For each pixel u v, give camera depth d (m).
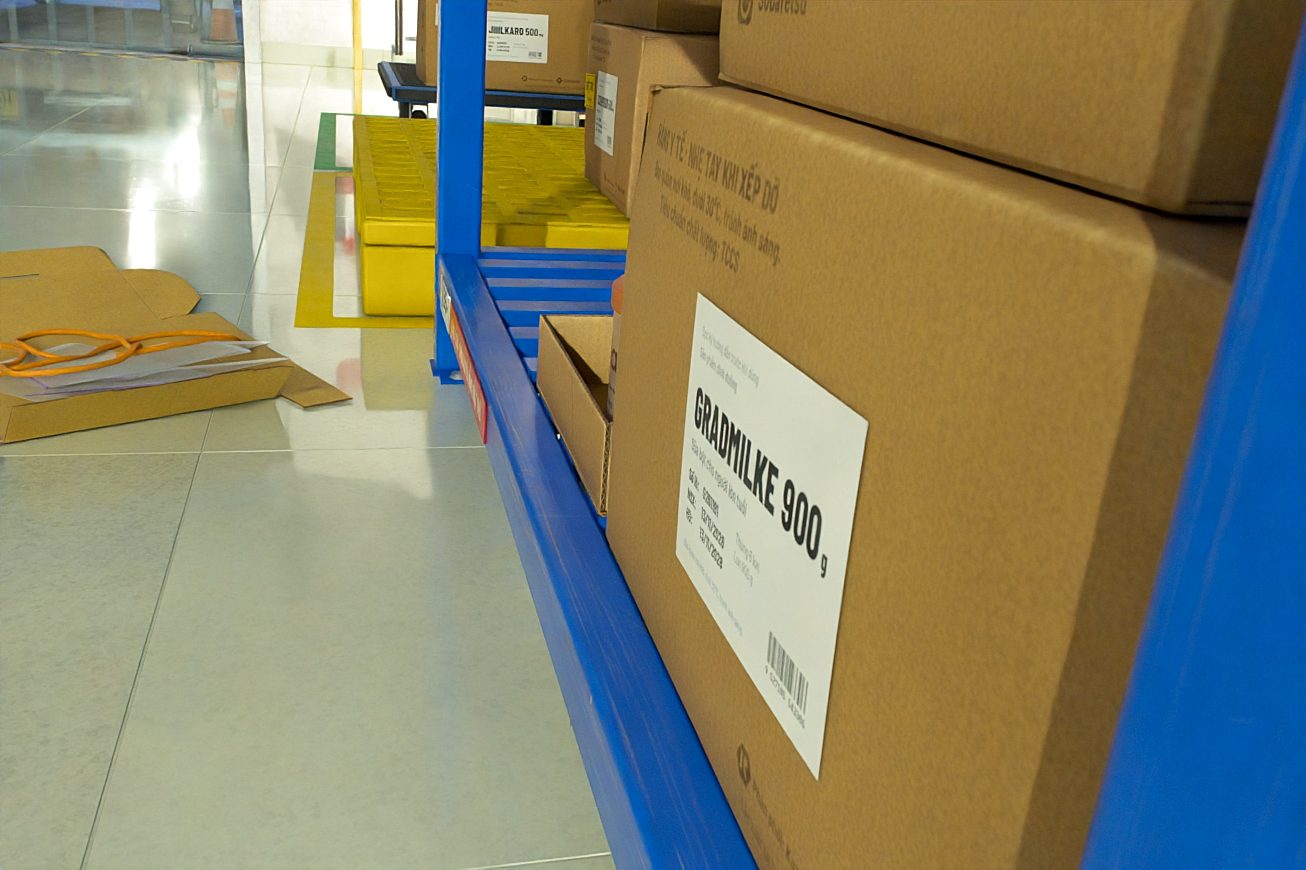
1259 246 0.136
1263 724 0.136
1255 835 0.138
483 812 0.653
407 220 1.545
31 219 1.977
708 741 0.463
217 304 1.578
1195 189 0.227
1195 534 0.147
